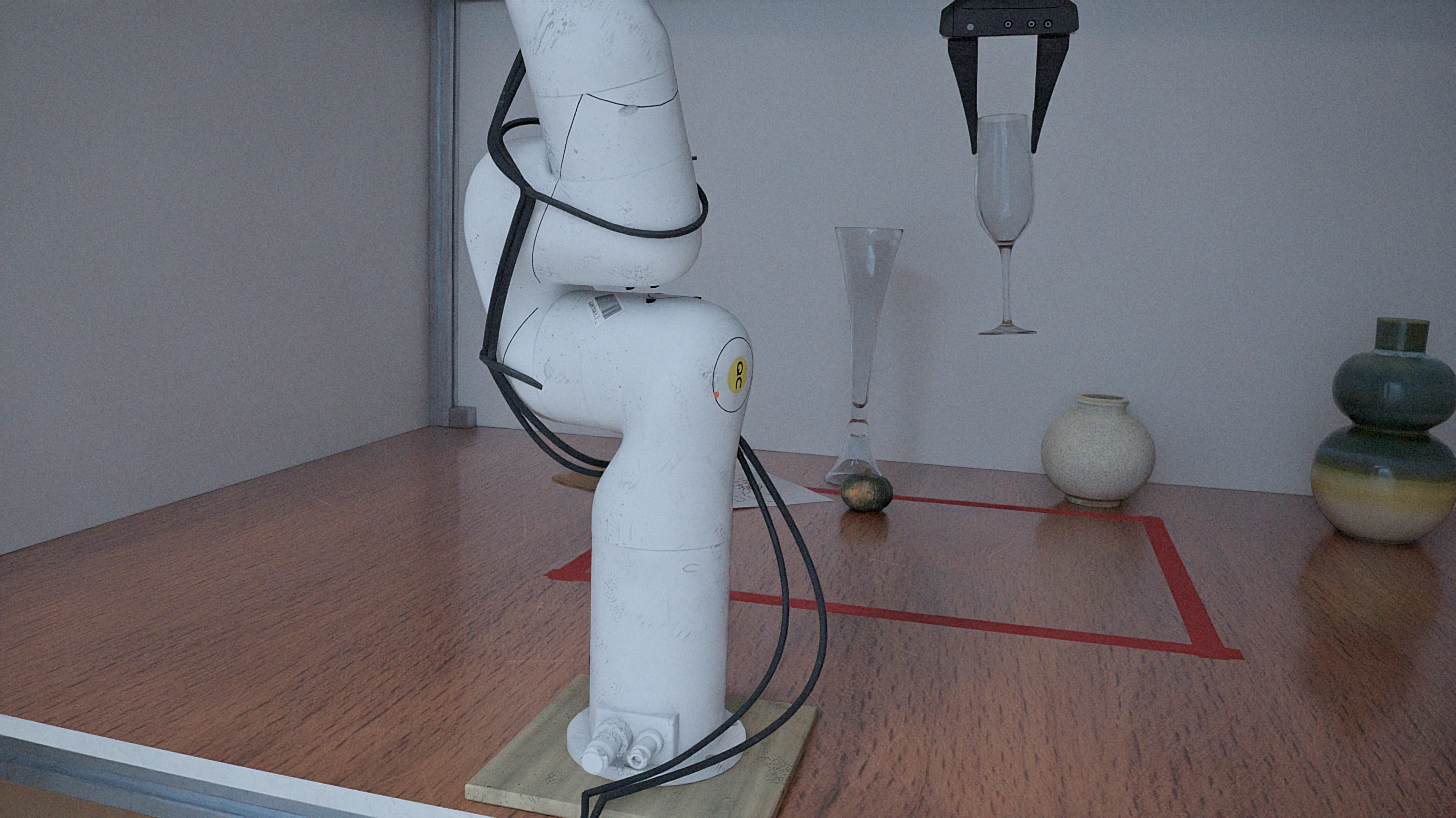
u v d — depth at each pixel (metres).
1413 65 1.574
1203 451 1.730
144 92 1.293
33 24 1.129
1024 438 1.799
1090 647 1.005
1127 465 1.519
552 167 0.639
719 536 0.708
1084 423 1.549
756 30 1.818
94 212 1.236
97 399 1.262
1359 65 1.593
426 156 1.950
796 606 1.094
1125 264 1.721
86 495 1.256
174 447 1.393
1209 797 0.725
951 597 1.140
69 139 1.191
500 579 1.144
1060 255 1.744
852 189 1.814
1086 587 1.188
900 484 1.680
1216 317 1.697
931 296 1.806
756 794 0.692
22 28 1.116
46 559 1.137
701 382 0.667
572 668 0.915
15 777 0.791
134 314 1.309
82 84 1.202
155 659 0.889
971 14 0.956
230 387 1.491
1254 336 1.686
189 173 1.381
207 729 0.770
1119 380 1.748
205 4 1.380
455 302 2.016
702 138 1.867
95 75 1.218
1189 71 1.656
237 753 0.737
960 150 1.761
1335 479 1.415
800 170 1.832
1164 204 1.693
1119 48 1.678
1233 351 1.697
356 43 1.712
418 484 1.559
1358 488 1.388
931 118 1.766
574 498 1.512
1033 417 1.791
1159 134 1.680
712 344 0.670
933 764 0.765
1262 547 1.377
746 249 1.875
